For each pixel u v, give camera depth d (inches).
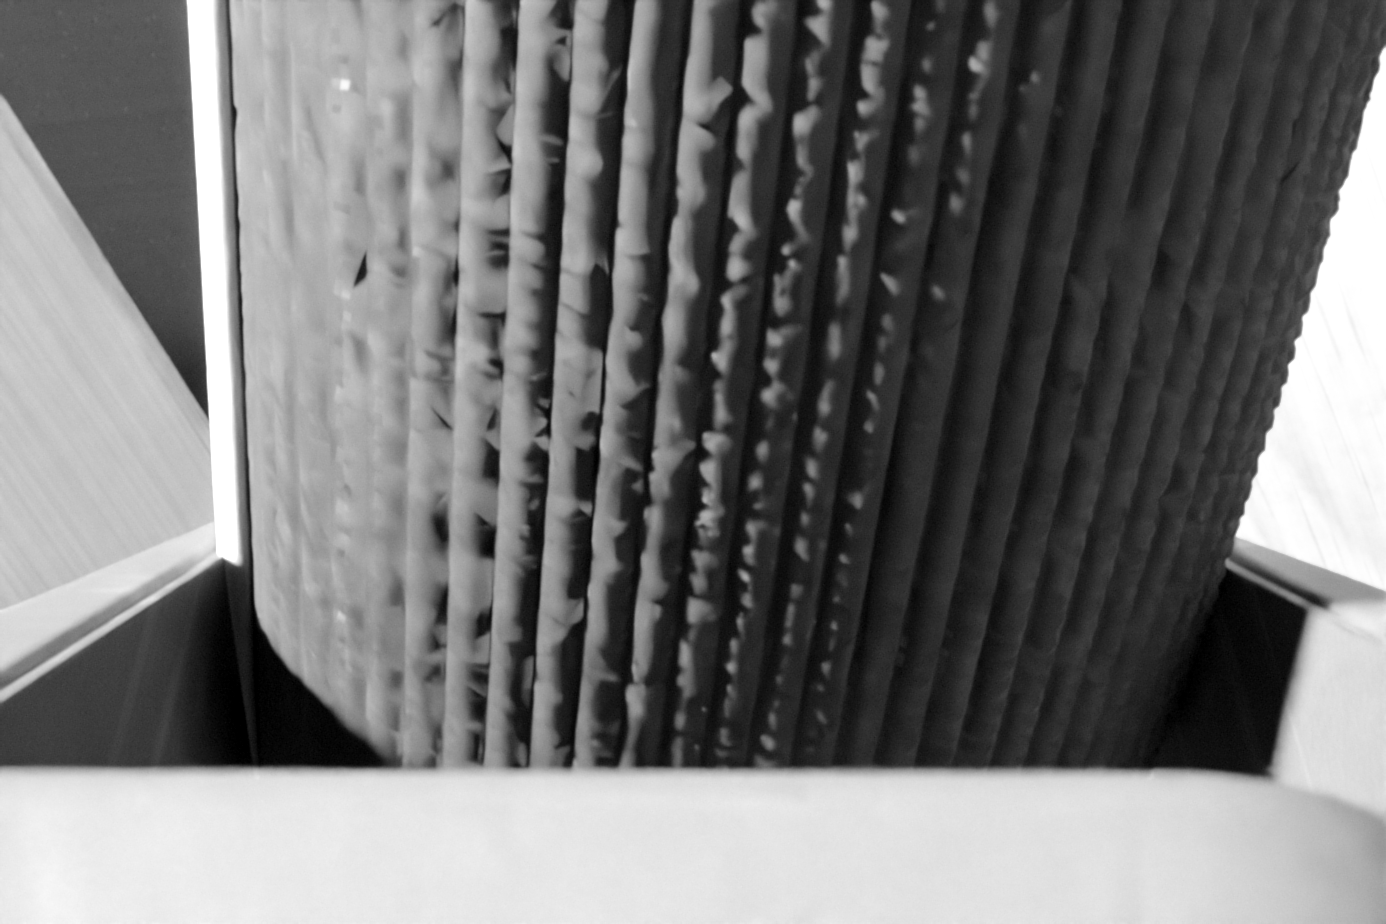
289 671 4.73
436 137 3.70
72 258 15.32
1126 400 4.14
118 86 58.56
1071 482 4.21
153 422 15.85
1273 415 4.63
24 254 14.99
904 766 4.59
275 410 4.32
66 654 3.97
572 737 4.48
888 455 4.05
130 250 62.82
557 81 3.60
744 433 3.99
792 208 3.71
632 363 3.88
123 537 15.59
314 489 4.32
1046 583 4.37
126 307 15.73
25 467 14.93
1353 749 4.28
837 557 4.18
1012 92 3.65
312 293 4.04
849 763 4.56
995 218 3.78
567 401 3.95
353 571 4.38
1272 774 4.77
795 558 4.18
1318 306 10.67
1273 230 4.09
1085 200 3.82
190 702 4.86
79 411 15.32
